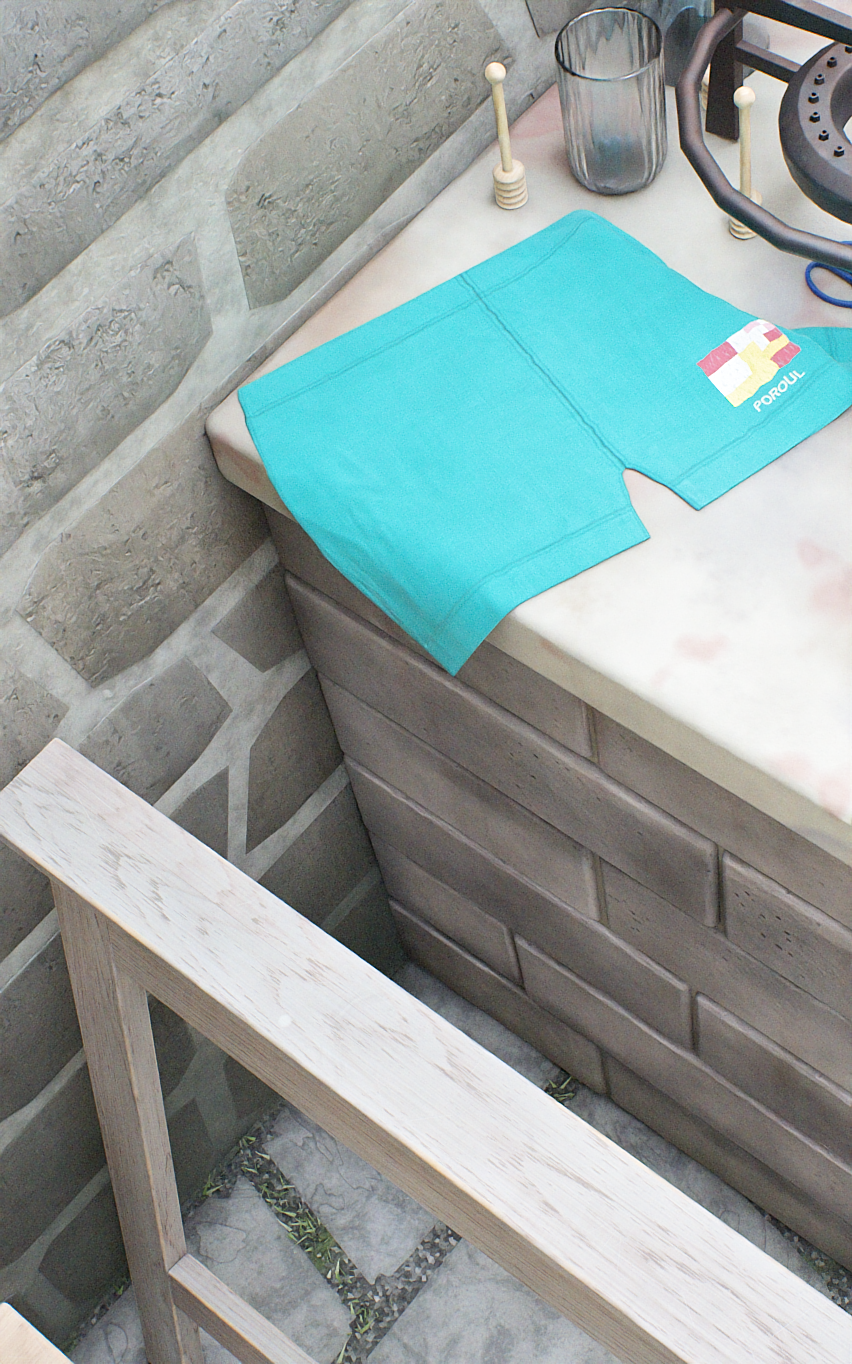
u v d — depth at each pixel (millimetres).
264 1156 1884
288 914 1193
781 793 1124
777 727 1124
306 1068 1143
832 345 1255
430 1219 1836
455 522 1219
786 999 1404
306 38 1188
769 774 1118
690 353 1253
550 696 1297
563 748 1351
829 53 1256
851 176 1201
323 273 1319
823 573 1172
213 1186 1881
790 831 1205
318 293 1324
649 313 1272
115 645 1342
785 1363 1026
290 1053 1148
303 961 1176
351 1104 1130
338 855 1752
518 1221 1081
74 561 1265
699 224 1324
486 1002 1890
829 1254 1756
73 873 1226
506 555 1203
